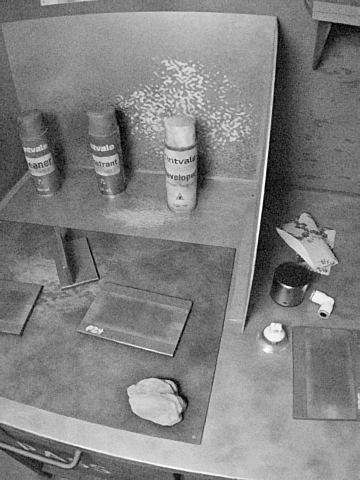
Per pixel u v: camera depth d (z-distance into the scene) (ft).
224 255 2.401
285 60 2.295
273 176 2.950
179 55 2.404
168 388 1.648
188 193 2.609
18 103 2.869
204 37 2.284
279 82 2.413
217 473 1.458
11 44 2.509
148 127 2.848
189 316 2.066
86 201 2.859
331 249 2.426
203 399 1.710
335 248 2.447
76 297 2.168
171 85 2.572
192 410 1.670
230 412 1.670
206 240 2.522
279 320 2.047
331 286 2.211
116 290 2.164
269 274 2.295
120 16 2.267
